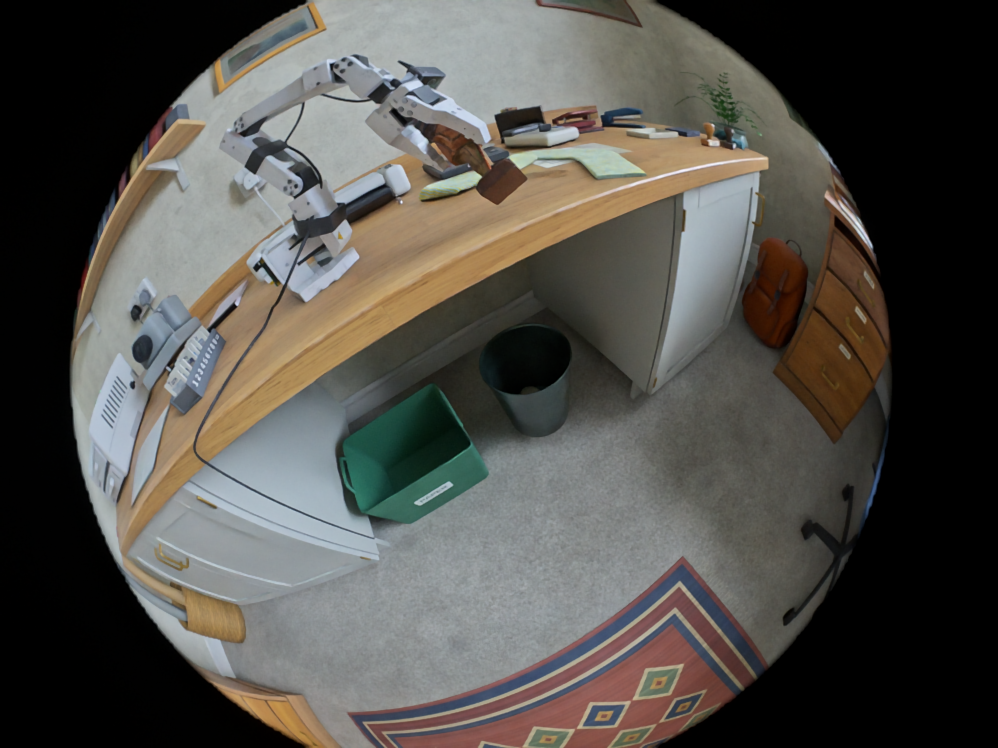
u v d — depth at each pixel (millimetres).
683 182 300
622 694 361
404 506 761
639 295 625
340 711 413
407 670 550
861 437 357
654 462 766
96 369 362
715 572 499
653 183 284
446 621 646
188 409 276
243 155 183
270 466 538
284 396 259
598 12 376
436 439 1047
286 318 305
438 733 364
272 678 477
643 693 336
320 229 272
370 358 1093
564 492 805
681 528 621
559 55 572
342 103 505
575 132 481
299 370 251
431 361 1220
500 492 864
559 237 287
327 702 439
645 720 243
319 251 314
